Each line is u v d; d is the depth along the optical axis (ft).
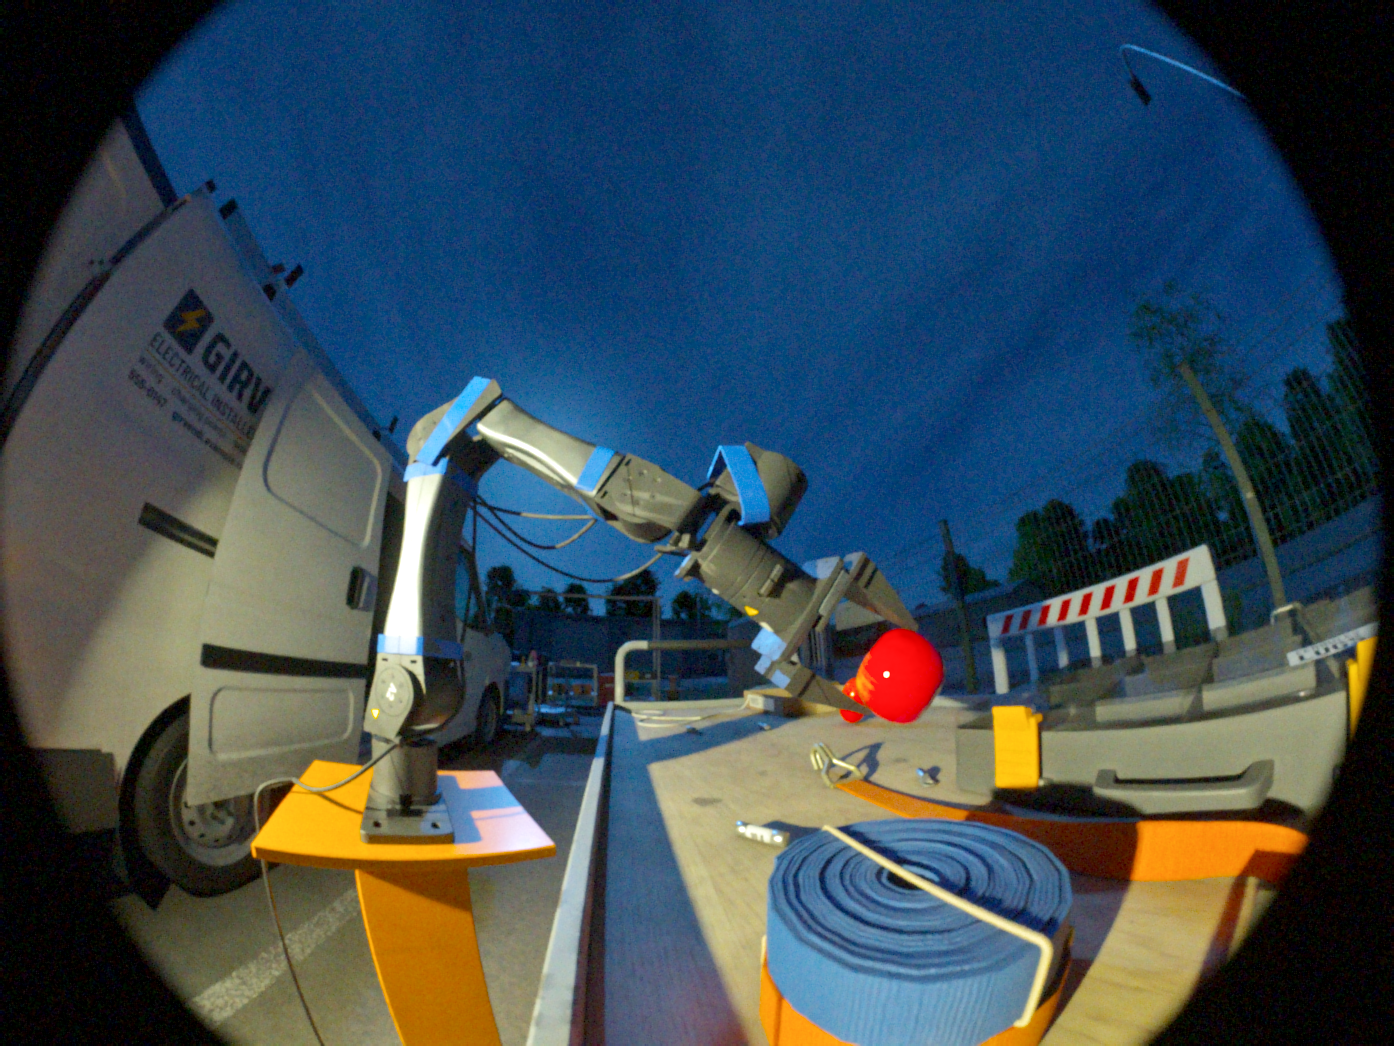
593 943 0.278
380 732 0.721
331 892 1.542
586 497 1.035
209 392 1.515
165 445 1.099
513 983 1.345
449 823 0.650
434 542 1.000
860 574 0.953
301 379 2.574
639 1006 0.176
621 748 1.482
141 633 0.810
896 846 0.268
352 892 1.707
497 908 2.341
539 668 13.927
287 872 1.427
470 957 0.510
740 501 1.009
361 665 3.582
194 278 1.000
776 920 0.193
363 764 3.498
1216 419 1.888
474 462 1.250
